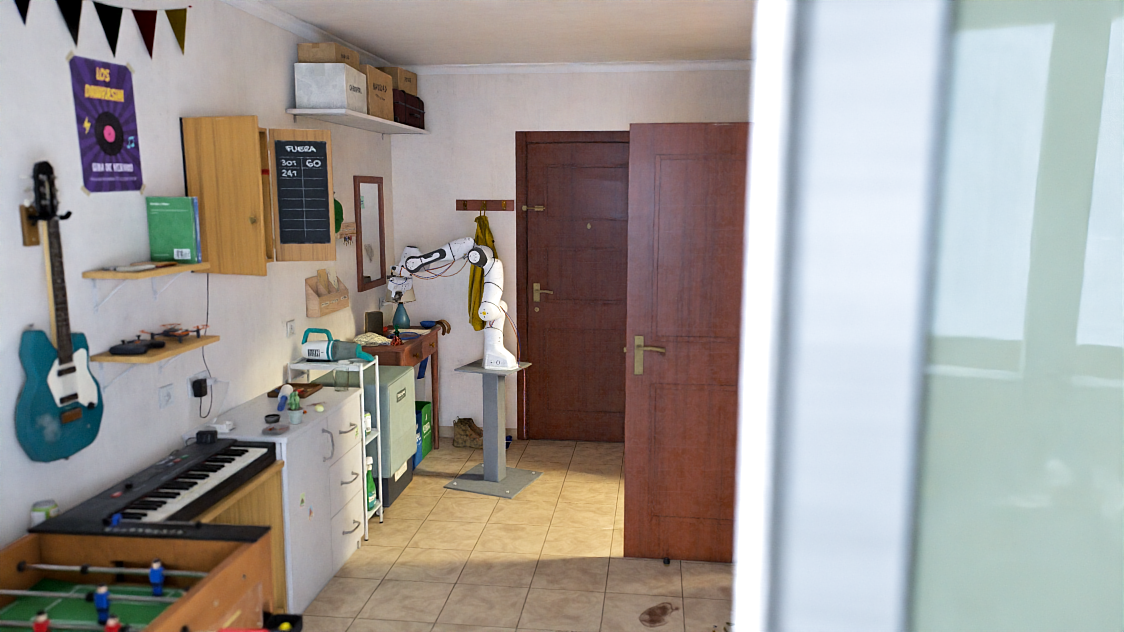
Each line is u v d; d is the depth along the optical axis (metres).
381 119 4.438
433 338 5.304
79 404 2.492
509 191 5.470
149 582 2.225
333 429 3.573
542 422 5.689
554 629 3.255
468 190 5.502
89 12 2.621
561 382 5.629
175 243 2.892
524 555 3.909
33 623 1.818
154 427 2.985
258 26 3.692
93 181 2.643
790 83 0.575
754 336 0.639
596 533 4.160
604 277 5.483
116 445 2.781
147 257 2.923
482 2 3.595
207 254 3.169
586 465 5.187
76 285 2.577
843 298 0.520
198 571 2.130
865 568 0.542
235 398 3.546
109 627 1.797
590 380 5.603
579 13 3.808
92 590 2.139
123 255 2.795
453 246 4.708
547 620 3.322
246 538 2.099
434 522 4.295
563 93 5.331
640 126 3.565
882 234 0.509
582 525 4.259
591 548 3.986
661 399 3.738
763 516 0.635
